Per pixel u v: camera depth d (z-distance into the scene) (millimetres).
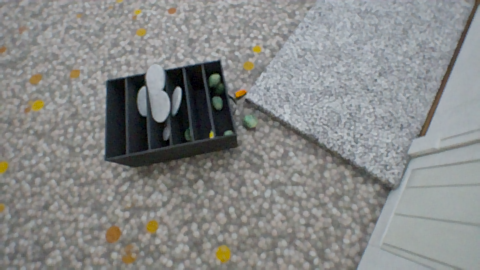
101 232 631
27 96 802
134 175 688
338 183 663
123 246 616
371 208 635
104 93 798
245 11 925
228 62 833
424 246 446
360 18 841
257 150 706
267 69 768
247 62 831
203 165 693
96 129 748
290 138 718
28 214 654
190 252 607
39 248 620
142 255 607
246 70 818
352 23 833
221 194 660
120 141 638
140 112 667
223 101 771
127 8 950
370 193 650
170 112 606
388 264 497
